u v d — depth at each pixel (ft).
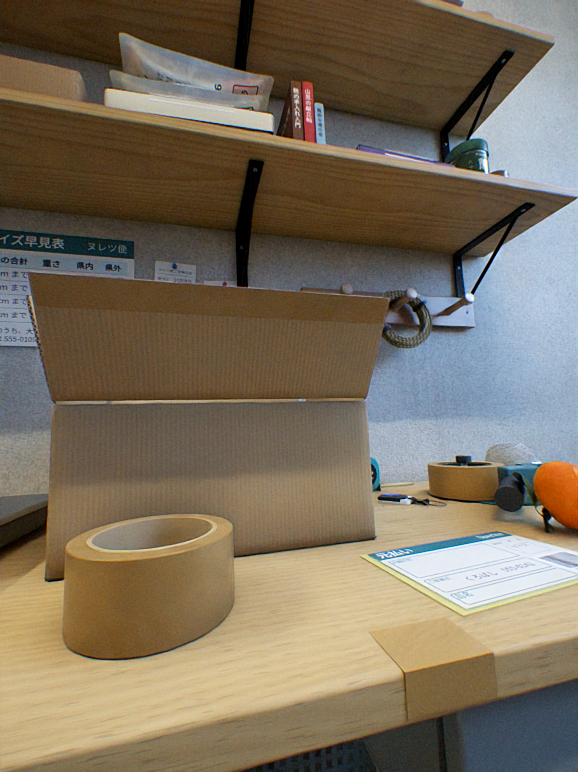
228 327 0.982
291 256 2.383
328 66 2.278
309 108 1.968
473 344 2.658
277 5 1.943
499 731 0.587
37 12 1.936
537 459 2.669
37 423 1.895
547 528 1.157
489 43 2.174
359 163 1.738
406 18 2.026
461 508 1.550
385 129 2.712
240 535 1.041
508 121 3.048
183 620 0.611
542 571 0.839
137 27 2.024
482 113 2.660
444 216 2.200
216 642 0.614
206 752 0.445
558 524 1.249
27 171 1.713
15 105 1.375
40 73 1.456
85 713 0.465
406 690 0.515
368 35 2.107
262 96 1.728
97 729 0.438
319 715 0.484
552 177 3.093
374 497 1.879
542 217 2.248
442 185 1.918
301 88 1.996
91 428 0.974
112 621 0.581
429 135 2.812
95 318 0.890
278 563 0.976
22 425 1.877
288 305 0.994
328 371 1.121
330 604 0.733
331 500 1.128
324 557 1.009
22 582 0.910
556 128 3.186
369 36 2.112
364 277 2.501
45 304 0.849
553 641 0.590
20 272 1.956
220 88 1.792
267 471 1.087
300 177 1.820
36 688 0.516
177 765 0.436
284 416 1.121
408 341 2.288
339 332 1.070
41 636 0.653
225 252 2.273
